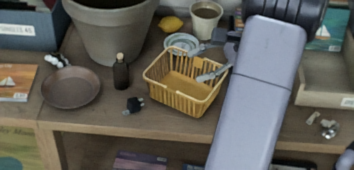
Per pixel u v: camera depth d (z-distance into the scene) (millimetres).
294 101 1129
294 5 418
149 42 1286
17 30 1189
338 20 1225
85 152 1615
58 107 1066
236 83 446
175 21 1292
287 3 420
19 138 1641
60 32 1241
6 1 1286
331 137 1058
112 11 1022
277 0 423
